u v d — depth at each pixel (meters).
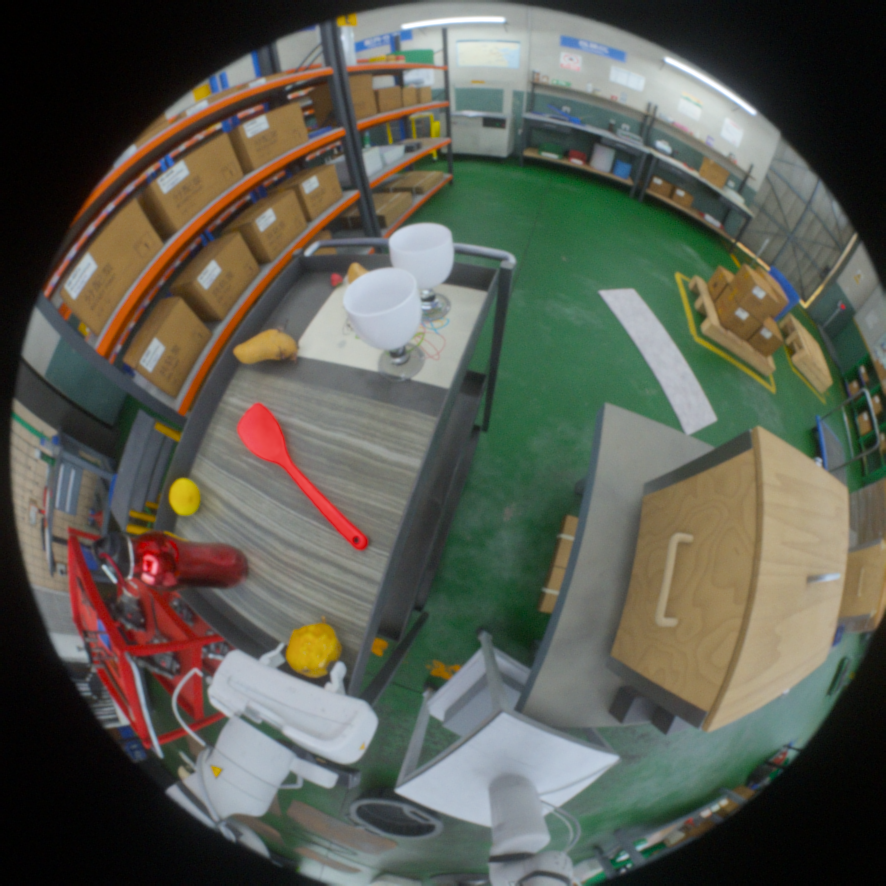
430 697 0.797
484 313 0.424
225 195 0.457
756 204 1.341
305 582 0.329
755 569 0.179
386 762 0.758
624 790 0.578
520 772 0.317
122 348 1.238
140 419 0.648
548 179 2.220
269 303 0.461
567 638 0.467
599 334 1.417
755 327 1.158
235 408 0.413
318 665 0.241
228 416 0.409
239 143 0.341
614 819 0.445
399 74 0.785
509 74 1.188
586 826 0.460
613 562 0.511
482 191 2.023
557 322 1.438
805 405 1.317
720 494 0.278
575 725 0.395
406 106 0.960
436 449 0.377
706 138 0.898
